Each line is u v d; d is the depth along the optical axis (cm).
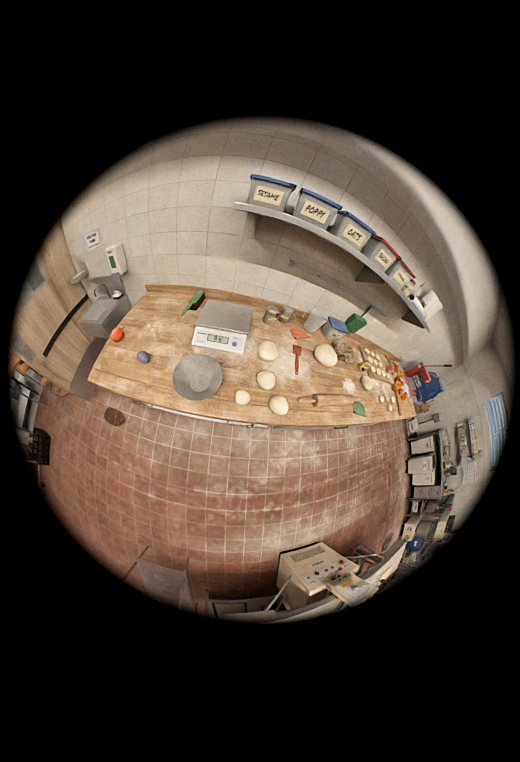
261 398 61.4
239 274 72.7
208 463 108.3
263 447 130.3
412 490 125.8
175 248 52.5
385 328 94.6
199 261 62.9
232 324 66.2
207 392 52.6
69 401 65.9
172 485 85.9
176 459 100.4
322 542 71.9
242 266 67.9
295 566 41.0
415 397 128.8
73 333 51.8
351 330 100.6
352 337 109.6
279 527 86.5
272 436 138.4
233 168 17.3
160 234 42.0
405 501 110.8
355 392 80.1
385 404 85.1
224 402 56.0
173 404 49.0
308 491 114.4
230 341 65.6
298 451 136.5
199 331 62.3
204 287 79.1
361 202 23.8
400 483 133.8
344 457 144.0
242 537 73.5
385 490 124.4
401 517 88.7
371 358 97.3
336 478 127.5
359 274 60.4
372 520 93.4
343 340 104.6
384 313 81.5
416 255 33.0
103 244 28.7
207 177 19.7
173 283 74.1
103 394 96.6
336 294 78.3
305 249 55.9
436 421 149.0
